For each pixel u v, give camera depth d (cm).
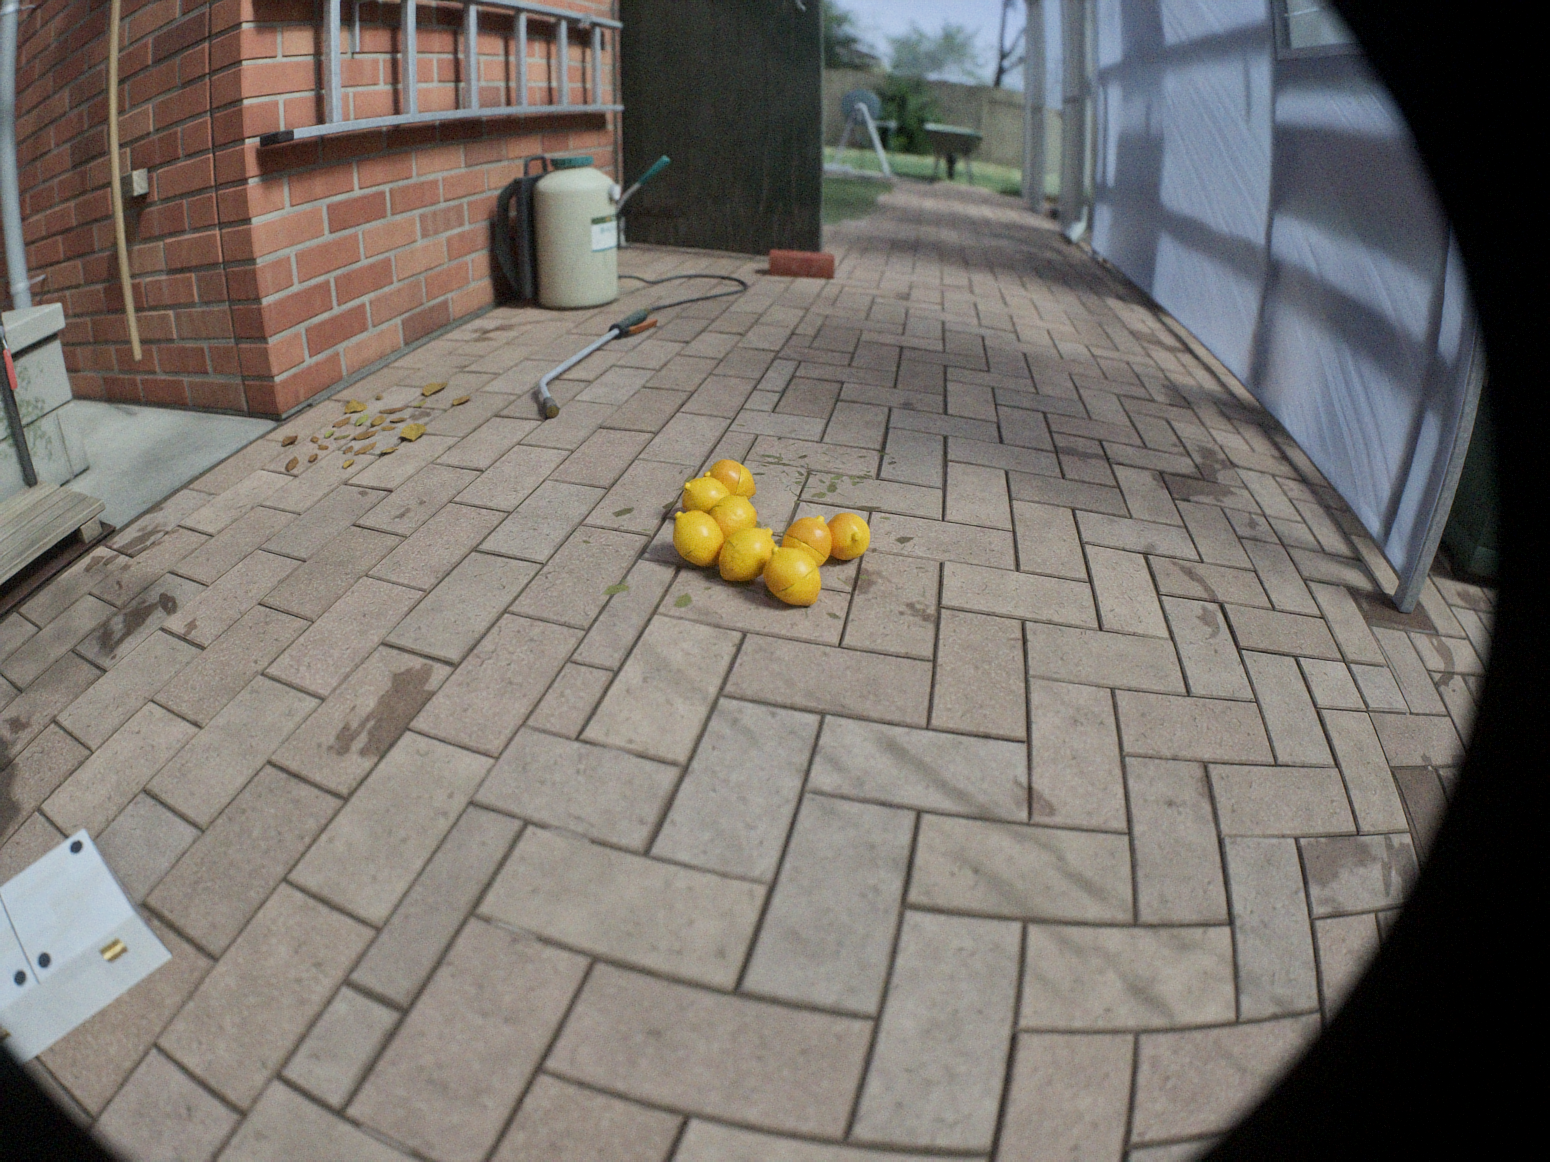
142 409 166.4
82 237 150.7
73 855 46.3
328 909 54.2
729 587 96.2
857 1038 44.3
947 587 94.4
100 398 175.9
